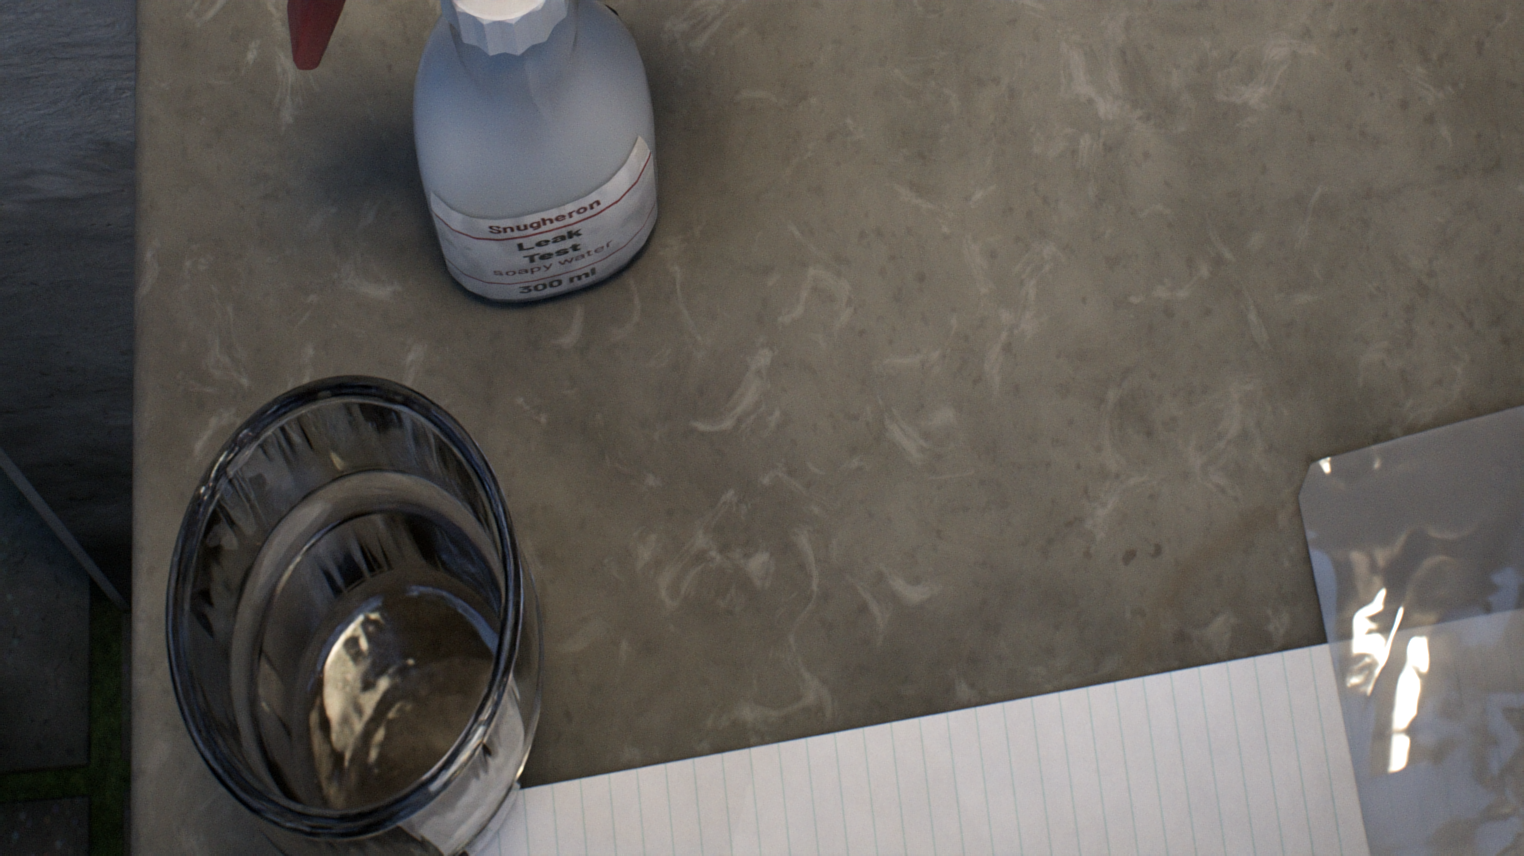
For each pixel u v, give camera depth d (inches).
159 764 29.29
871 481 30.04
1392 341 30.42
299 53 25.61
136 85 31.36
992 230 30.77
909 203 30.85
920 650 29.57
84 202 42.80
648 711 29.41
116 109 39.91
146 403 30.31
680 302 30.57
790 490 30.02
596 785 29.17
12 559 64.15
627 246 29.95
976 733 29.30
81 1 36.84
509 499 30.01
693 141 31.05
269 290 30.62
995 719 29.33
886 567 29.80
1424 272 30.62
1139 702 29.37
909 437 30.17
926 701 29.43
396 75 31.26
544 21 25.31
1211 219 30.79
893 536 29.88
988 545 29.86
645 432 30.19
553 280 29.90
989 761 29.22
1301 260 30.66
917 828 29.04
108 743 63.11
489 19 24.99
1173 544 29.85
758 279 30.63
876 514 29.95
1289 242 30.72
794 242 30.74
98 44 38.01
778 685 29.48
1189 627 29.62
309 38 25.34
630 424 30.22
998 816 29.07
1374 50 31.29
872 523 29.92
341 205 30.87
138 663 29.61
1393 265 30.64
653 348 30.43
